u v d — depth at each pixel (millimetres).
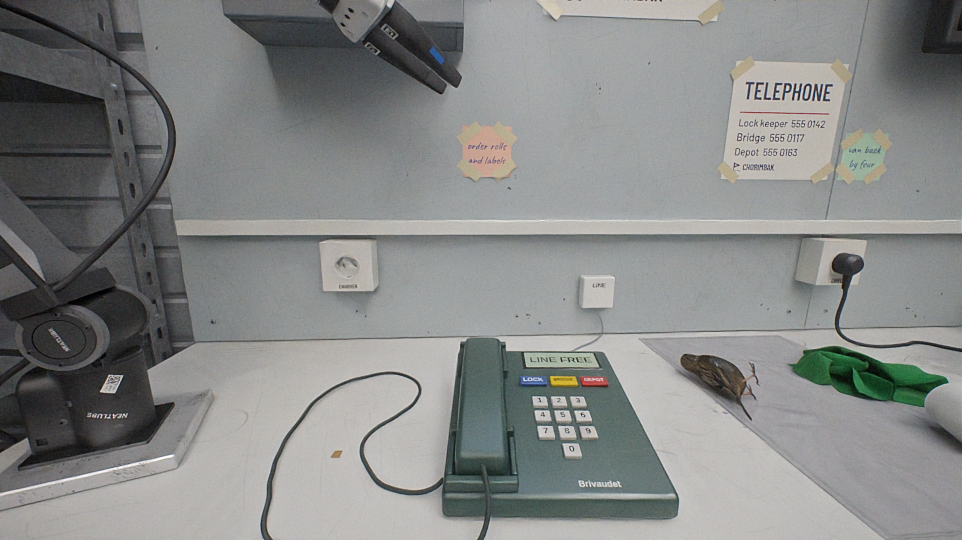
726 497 328
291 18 482
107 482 337
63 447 353
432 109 608
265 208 622
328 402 475
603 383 419
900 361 602
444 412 455
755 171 665
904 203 699
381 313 674
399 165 622
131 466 342
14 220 327
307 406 466
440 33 524
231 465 364
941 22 563
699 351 635
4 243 296
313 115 597
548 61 604
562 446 339
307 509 314
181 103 580
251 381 528
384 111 603
